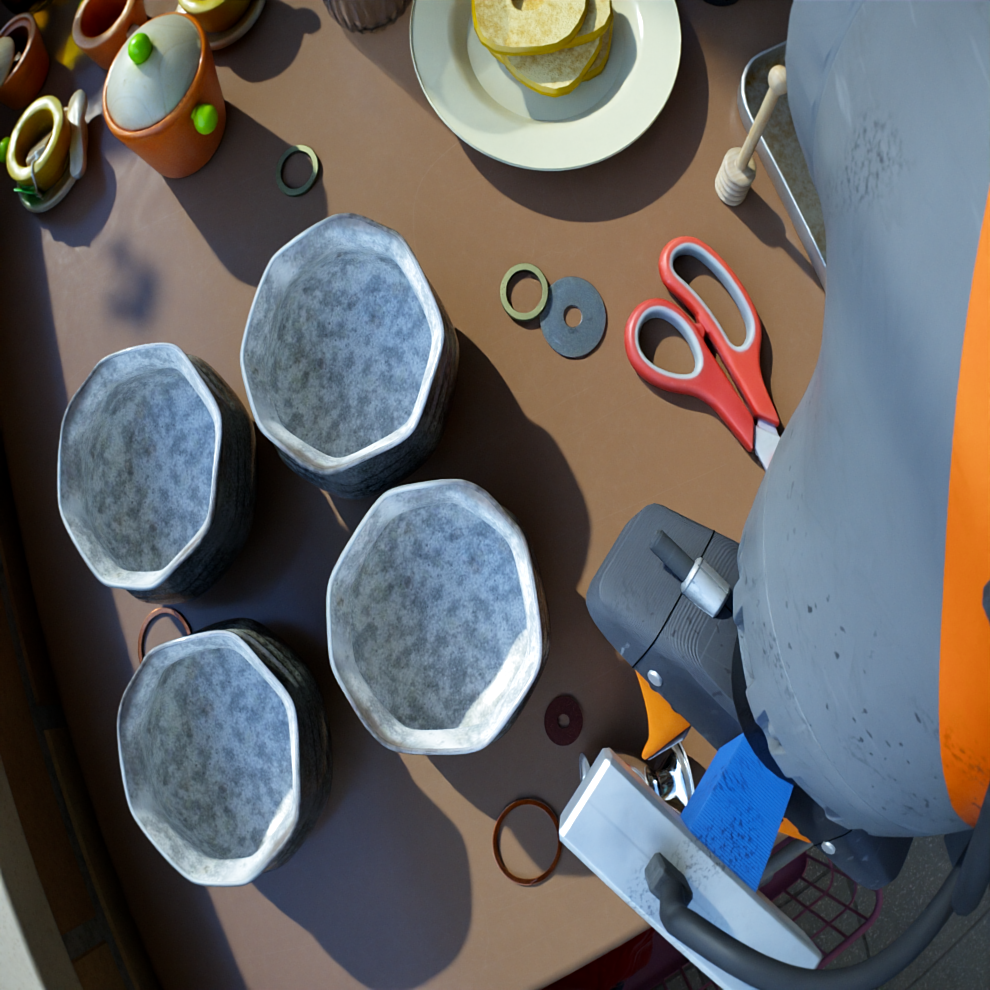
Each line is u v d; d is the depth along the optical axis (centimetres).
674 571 25.7
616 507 44.0
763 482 19.3
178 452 43.4
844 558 13.5
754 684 18.8
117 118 39.6
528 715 42.8
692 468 44.2
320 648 43.3
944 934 123.0
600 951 41.4
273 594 43.6
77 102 45.7
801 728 16.9
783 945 21.5
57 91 47.7
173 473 43.3
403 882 41.9
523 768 42.5
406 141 46.5
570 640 43.3
